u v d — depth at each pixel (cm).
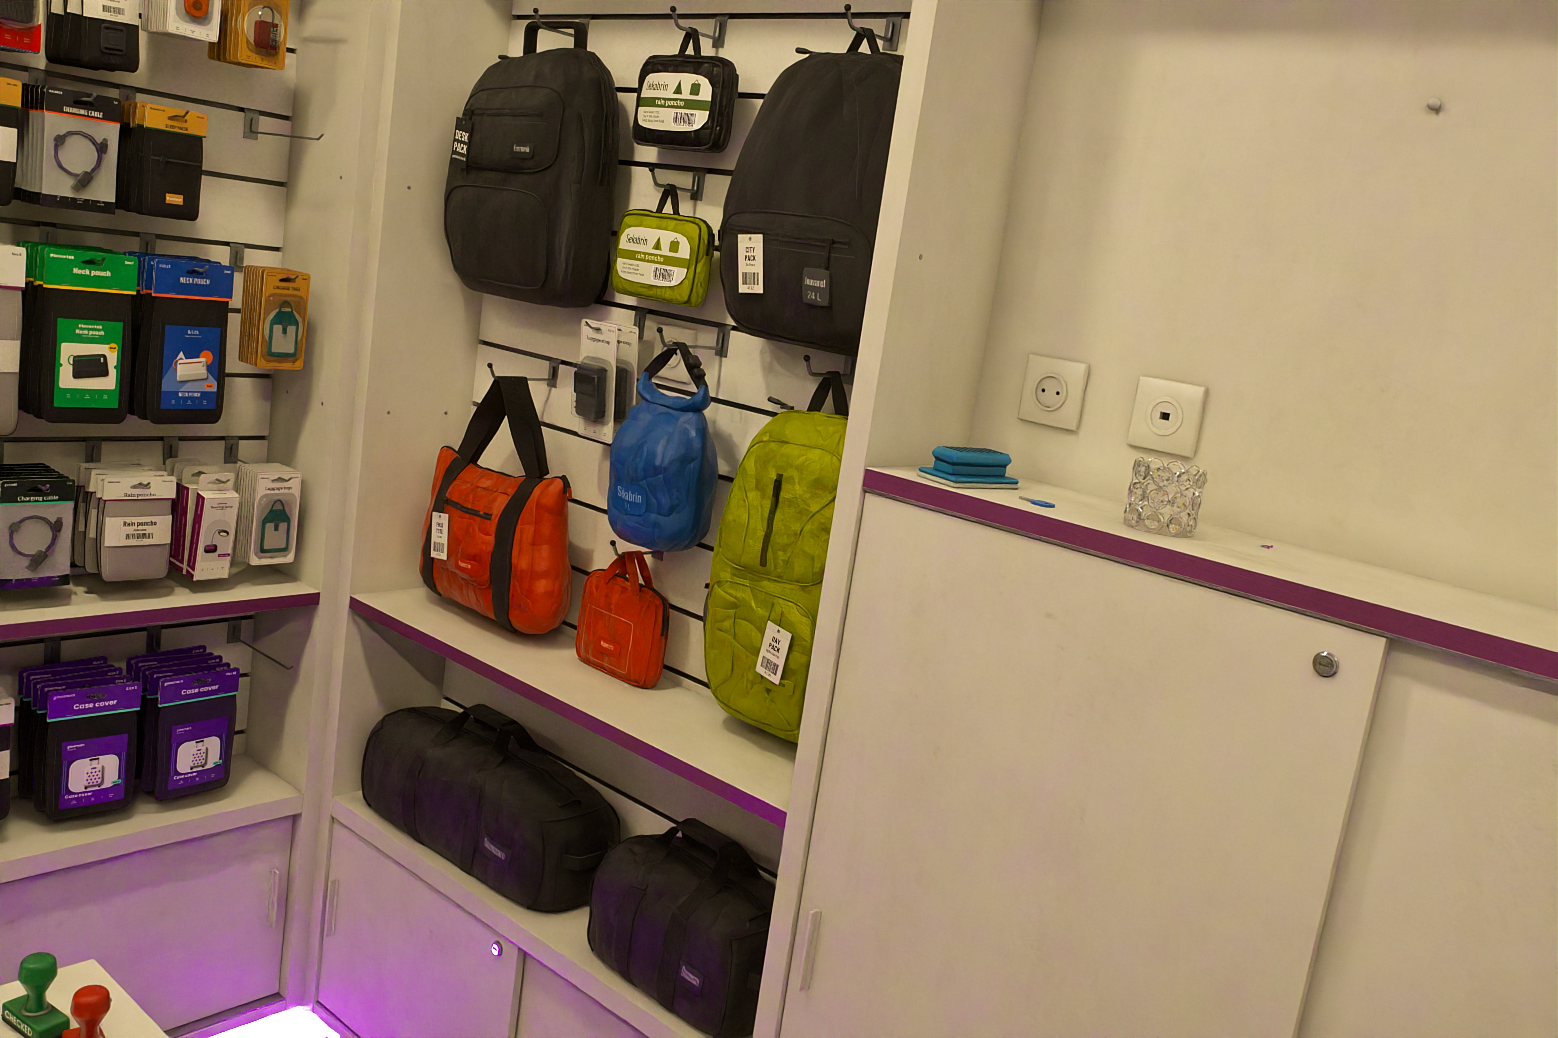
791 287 176.6
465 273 227.8
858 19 186.4
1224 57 152.9
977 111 162.3
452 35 227.6
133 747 221.1
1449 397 139.1
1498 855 120.3
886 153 168.4
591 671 215.7
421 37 223.4
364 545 237.6
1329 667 126.7
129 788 222.2
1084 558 143.6
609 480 203.4
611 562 224.9
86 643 230.2
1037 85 168.7
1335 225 145.8
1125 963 142.6
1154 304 159.8
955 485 155.1
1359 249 144.3
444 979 225.0
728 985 183.6
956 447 160.5
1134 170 160.7
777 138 178.2
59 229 212.0
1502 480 136.2
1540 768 117.8
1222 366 154.7
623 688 209.9
